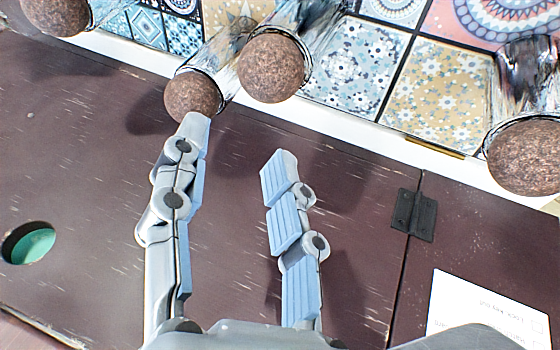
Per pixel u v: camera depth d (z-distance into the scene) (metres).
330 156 0.347
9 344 0.216
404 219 0.304
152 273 0.107
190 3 0.320
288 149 0.348
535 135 0.168
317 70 0.317
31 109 0.353
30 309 0.235
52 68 0.397
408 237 0.303
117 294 0.246
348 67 0.302
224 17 0.316
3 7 0.320
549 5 0.212
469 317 0.257
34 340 0.218
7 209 0.281
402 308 0.258
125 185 0.305
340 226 0.297
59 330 0.229
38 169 0.308
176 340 0.077
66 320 0.233
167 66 0.398
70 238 0.270
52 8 0.233
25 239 0.286
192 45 0.358
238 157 0.336
